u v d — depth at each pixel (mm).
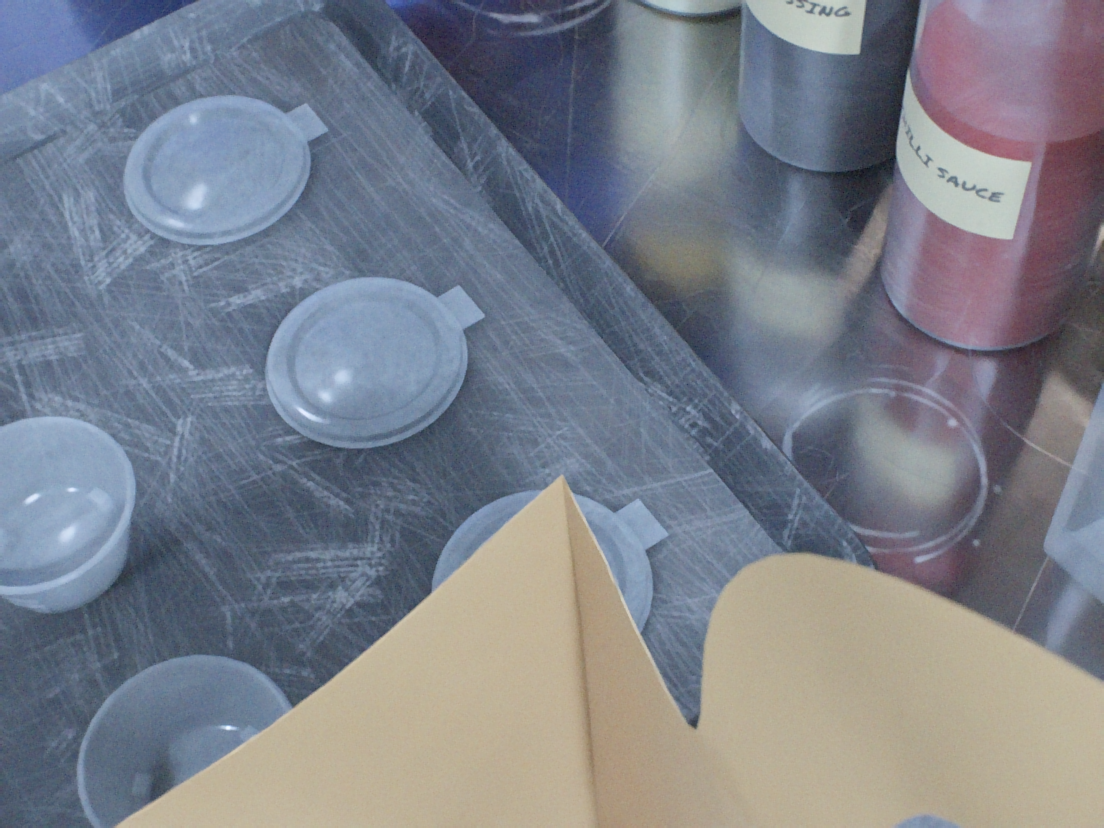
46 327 623
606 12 693
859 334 606
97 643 556
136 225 645
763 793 280
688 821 331
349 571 565
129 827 297
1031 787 207
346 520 575
